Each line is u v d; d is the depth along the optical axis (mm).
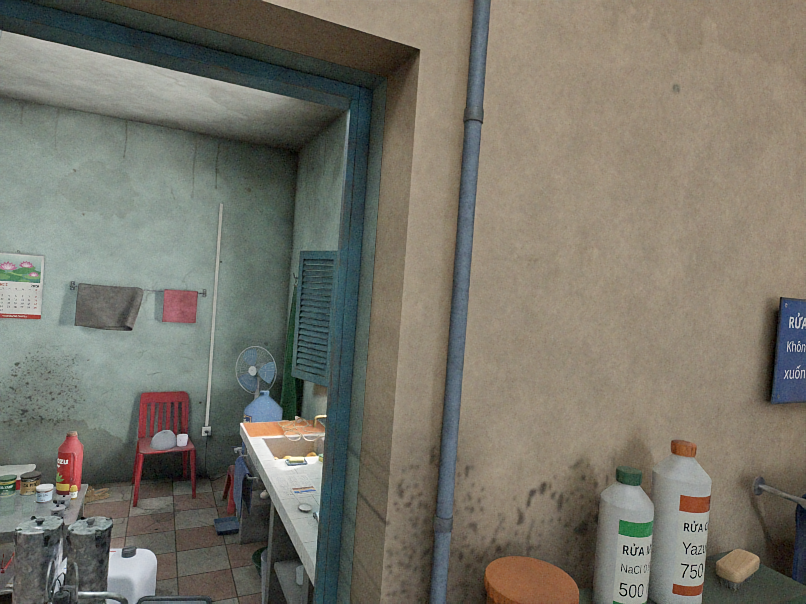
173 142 4286
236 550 3304
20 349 3895
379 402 671
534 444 728
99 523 2094
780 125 949
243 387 4629
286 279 4753
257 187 4600
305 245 4308
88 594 1933
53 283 3967
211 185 4431
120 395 4203
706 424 896
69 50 2871
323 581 758
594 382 774
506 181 685
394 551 638
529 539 732
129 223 4173
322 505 752
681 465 721
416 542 651
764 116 927
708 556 875
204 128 4209
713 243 881
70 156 3976
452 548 675
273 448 3156
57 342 3996
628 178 785
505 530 713
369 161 756
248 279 4604
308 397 3951
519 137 691
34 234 3899
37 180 3891
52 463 4019
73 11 591
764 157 933
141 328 4247
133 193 4175
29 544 1984
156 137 4229
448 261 652
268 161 4631
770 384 975
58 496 2906
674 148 826
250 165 4565
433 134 634
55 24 584
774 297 967
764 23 914
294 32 602
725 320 905
